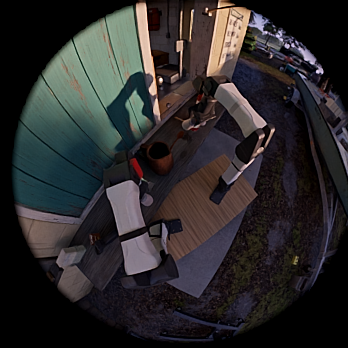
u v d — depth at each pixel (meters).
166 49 1.769
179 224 0.585
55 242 0.337
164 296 0.979
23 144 0.145
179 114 0.836
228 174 0.505
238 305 0.904
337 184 0.864
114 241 0.480
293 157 1.871
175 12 0.991
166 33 1.409
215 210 0.630
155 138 0.734
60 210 0.353
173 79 0.997
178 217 0.609
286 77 4.322
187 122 0.573
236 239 1.296
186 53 1.813
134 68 0.366
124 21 0.182
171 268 0.197
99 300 0.824
